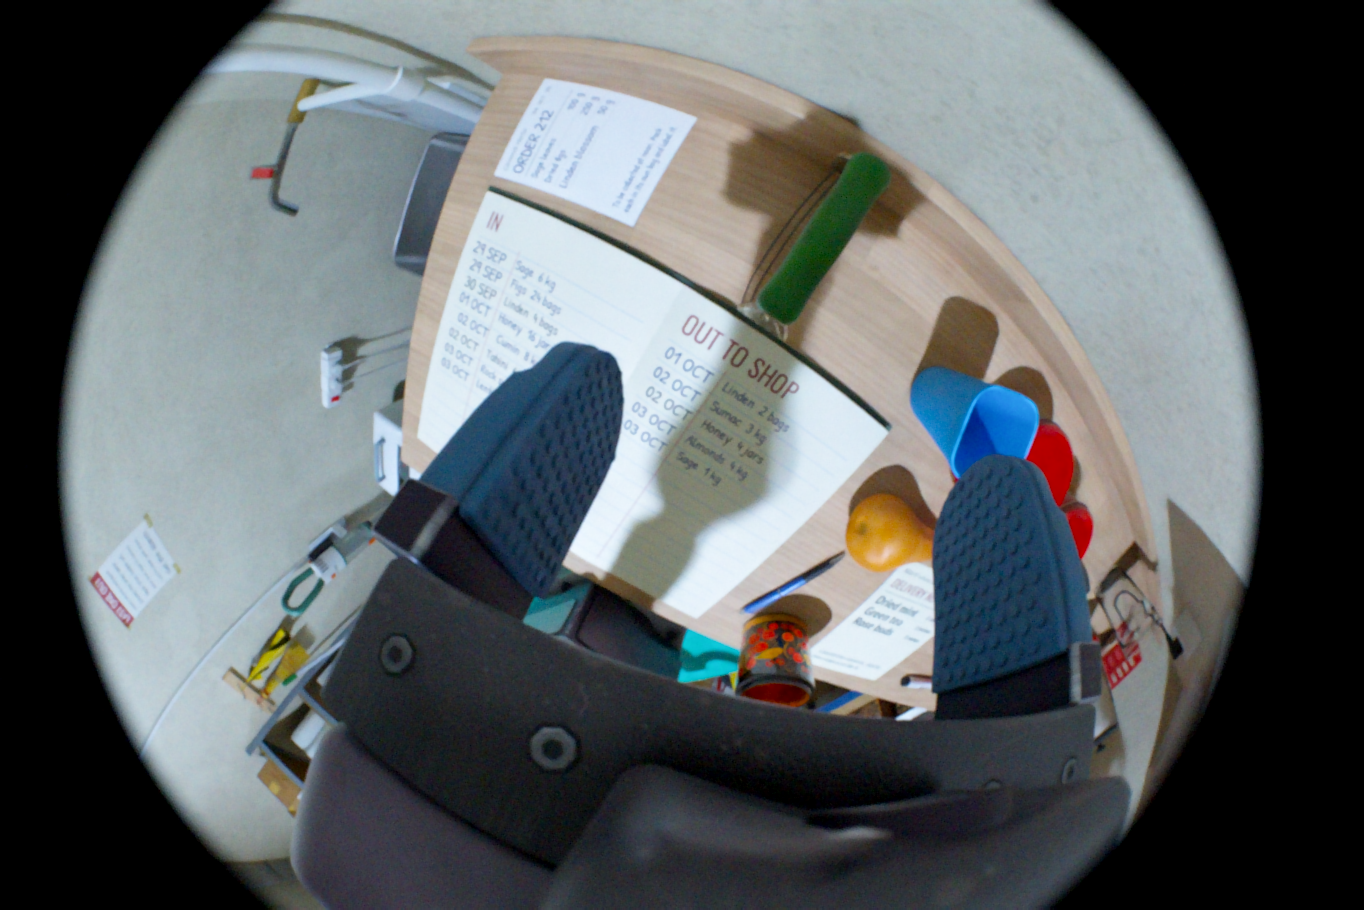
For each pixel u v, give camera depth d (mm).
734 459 297
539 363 65
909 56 56
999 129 60
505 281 273
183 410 292
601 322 270
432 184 686
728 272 246
